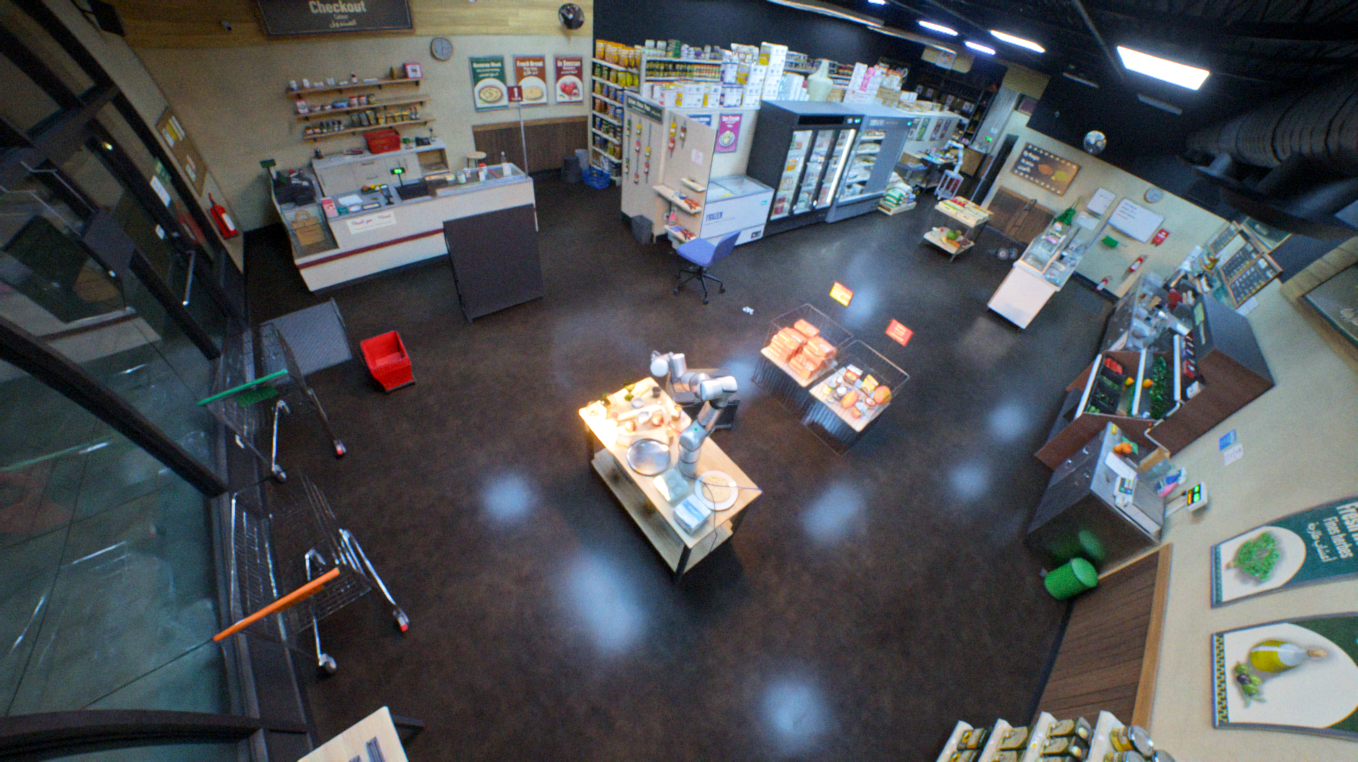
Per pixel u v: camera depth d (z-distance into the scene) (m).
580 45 6.388
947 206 7.169
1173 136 6.187
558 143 7.279
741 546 3.145
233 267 4.135
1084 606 2.857
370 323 4.212
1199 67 1.974
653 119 5.071
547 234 5.975
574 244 5.873
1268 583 1.629
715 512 2.426
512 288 4.499
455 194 4.741
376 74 4.920
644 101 5.053
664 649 2.579
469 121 6.099
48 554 2.228
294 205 4.260
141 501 2.557
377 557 2.667
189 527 2.517
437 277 4.919
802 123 5.556
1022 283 5.810
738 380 4.406
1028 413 4.766
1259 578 1.683
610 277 5.406
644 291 5.290
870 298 6.036
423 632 2.414
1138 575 2.540
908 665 2.674
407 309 4.445
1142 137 6.551
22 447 2.657
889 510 3.546
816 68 8.878
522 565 2.809
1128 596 2.477
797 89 6.240
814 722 2.383
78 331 3.512
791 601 2.902
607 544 3.009
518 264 4.361
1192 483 2.685
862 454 3.945
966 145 13.263
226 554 2.050
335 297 4.421
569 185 7.321
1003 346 5.743
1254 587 1.674
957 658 2.732
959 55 10.250
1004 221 9.190
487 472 3.256
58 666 1.895
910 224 8.574
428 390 3.723
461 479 3.177
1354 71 1.120
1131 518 2.705
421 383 3.766
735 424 3.981
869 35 10.455
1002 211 9.134
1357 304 2.309
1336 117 0.994
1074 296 7.616
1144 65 2.478
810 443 3.950
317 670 2.148
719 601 2.839
